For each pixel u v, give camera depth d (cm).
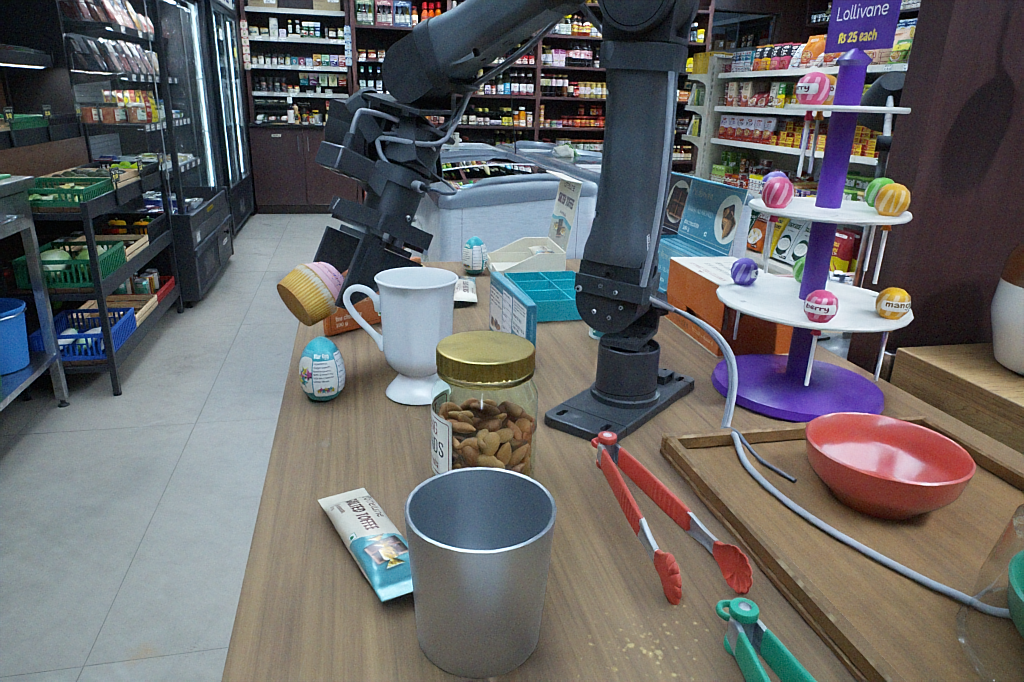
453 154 419.7
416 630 40.0
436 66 66.8
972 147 76.8
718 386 74.0
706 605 42.7
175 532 195.8
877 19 60.7
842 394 71.2
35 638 157.0
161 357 322.0
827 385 73.1
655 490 52.0
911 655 38.5
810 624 41.1
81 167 328.2
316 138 682.7
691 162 777.2
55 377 264.9
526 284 105.2
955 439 61.5
